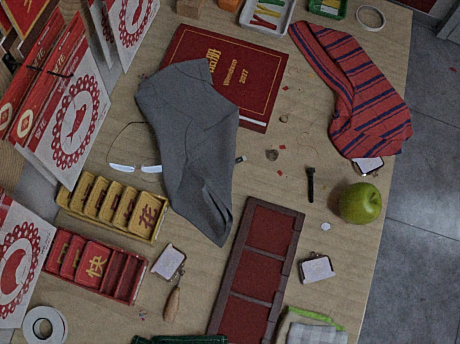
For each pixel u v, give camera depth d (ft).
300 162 3.131
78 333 2.619
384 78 3.344
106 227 2.707
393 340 5.420
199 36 3.345
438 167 6.337
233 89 3.201
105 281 2.627
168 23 3.469
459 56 7.139
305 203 3.029
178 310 2.724
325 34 3.457
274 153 3.140
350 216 2.804
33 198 2.454
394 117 3.265
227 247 2.887
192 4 3.353
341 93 3.260
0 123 1.636
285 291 2.814
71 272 2.565
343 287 2.847
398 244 5.880
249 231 2.905
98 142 3.072
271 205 2.956
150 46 3.379
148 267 2.803
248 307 2.735
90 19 2.355
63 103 1.943
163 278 2.735
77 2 2.125
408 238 5.920
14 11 1.276
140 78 3.266
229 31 3.480
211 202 2.806
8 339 2.529
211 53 3.297
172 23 3.471
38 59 1.775
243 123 3.134
